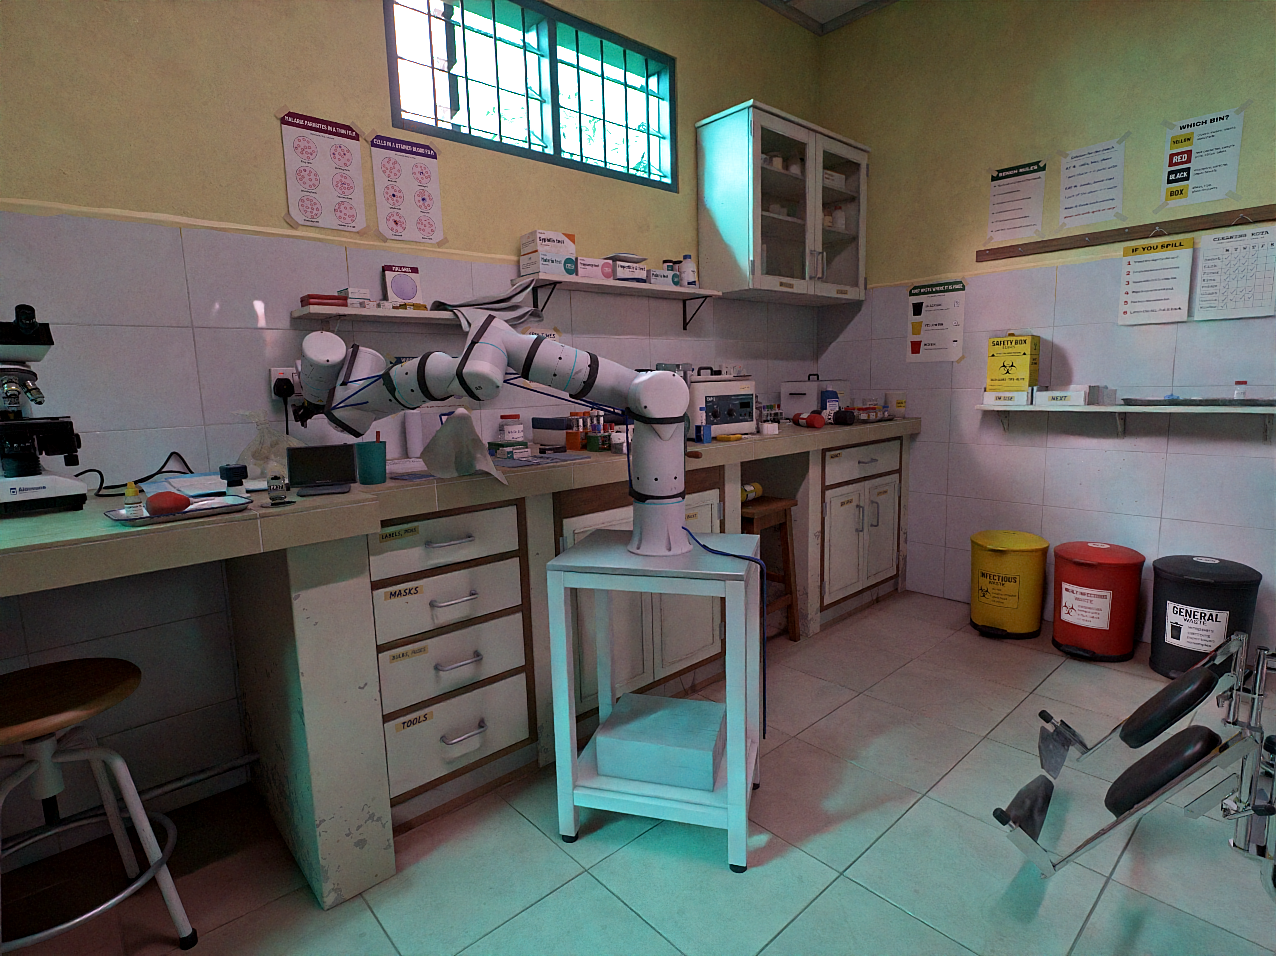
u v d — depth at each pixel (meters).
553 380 1.512
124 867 1.558
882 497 3.125
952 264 3.035
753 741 1.756
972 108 2.897
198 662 1.775
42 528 1.126
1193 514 2.488
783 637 2.809
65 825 1.412
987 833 1.584
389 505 1.494
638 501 1.551
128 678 1.271
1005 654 2.574
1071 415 2.745
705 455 2.191
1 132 1.448
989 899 1.386
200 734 1.793
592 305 2.551
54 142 1.506
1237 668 1.415
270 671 1.523
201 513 1.177
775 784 1.799
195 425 1.724
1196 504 2.478
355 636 1.397
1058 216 2.706
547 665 1.892
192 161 1.679
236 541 1.190
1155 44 2.422
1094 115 2.580
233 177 1.741
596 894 1.432
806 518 2.734
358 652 1.405
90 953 1.320
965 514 3.111
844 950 1.274
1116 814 1.220
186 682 1.760
